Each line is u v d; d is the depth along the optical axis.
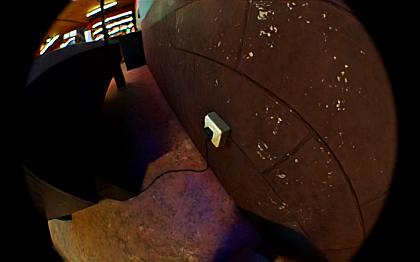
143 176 0.620
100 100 0.365
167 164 0.695
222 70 0.255
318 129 0.115
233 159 0.398
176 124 0.918
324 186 0.115
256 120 0.234
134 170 0.634
